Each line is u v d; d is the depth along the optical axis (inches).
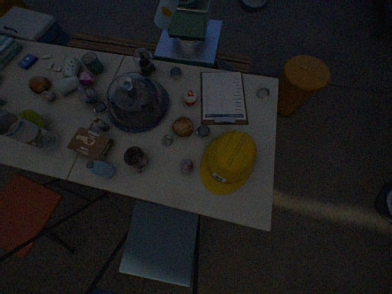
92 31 84.49
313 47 75.12
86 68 37.42
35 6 93.53
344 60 71.88
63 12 90.71
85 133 29.62
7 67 38.46
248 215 25.67
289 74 51.35
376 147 58.08
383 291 44.44
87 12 89.90
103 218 53.46
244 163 23.35
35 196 38.64
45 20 67.13
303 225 50.58
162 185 27.76
